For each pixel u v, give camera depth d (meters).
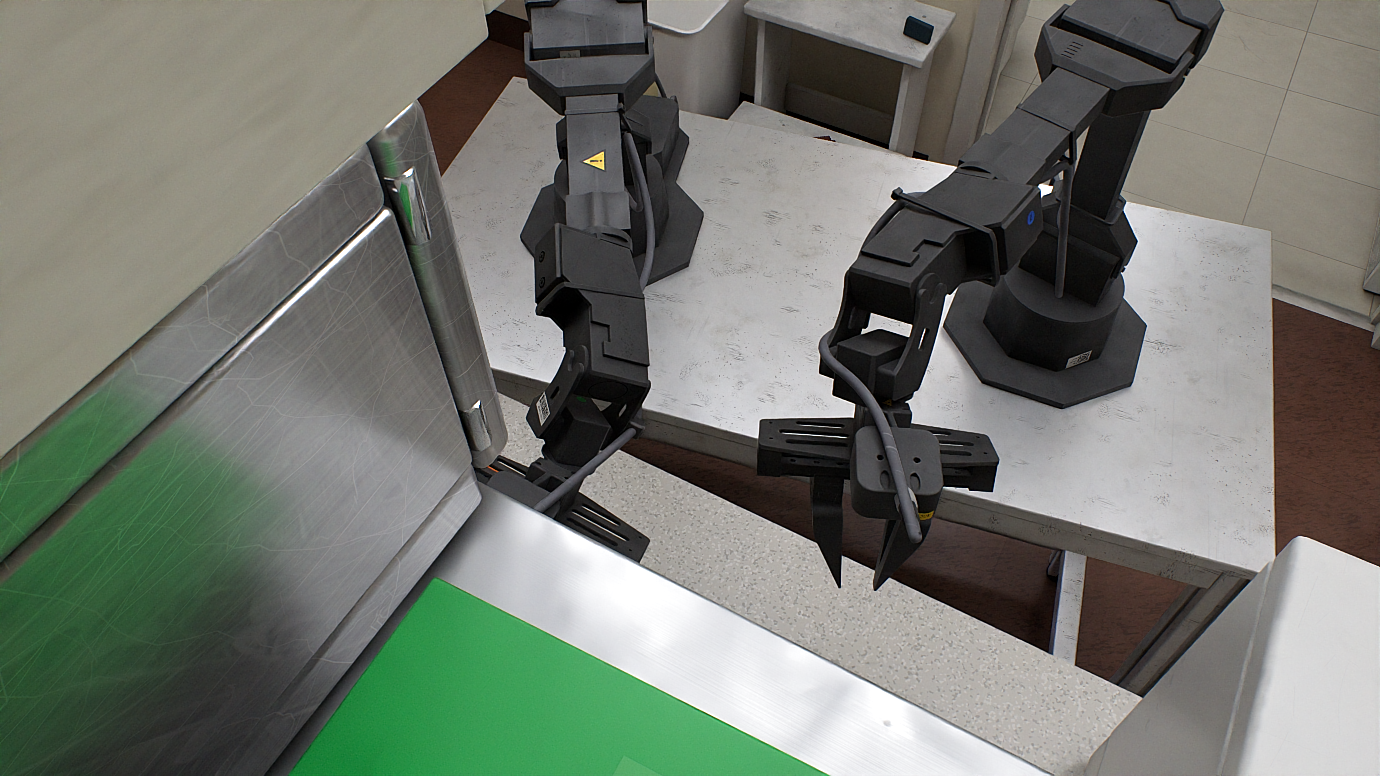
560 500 0.677
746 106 2.340
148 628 0.309
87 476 0.266
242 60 0.153
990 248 0.610
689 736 0.340
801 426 0.674
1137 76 0.712
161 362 0.273
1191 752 0.533
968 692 0.839
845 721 0.422
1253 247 1.208
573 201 0.740
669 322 1.143
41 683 0.279
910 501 0.527
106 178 0.140
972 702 0.834
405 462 0.402
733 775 0.332
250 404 0.310
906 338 0.637
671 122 1.271
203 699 0.346
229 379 0.298
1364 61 2.841
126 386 0.266
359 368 0.351
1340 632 0.487
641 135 1.089
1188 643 1.093
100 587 0.285
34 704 0.280
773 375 1.096
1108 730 0.819
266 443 0.323
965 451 0.650
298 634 0.382
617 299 0.698
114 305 0.149
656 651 0.441
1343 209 2.482
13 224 0.131
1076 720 0.824
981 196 0.633
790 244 1.216
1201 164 2.585
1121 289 1.058
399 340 0.366
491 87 2.794
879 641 0.866
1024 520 1.009
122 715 0.313
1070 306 1.044
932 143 2.427
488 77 2.821
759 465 0.656
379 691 0.350
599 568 0.465
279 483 0.337
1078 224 0.986
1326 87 2.772
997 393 1.080
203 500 0.308
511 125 1.354
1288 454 2.053
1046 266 1.052
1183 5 0.741
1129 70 0.715
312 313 0.319
